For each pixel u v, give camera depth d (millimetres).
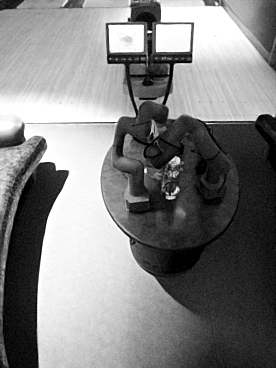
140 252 1829
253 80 4003
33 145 2249
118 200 1687
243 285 1874
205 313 1750
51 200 2430
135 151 2016
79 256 2043
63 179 2613
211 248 2077
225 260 2006
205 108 3470
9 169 2029
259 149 2896
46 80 4076
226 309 1765
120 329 1690
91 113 3417
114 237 2155
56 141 3032
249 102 3564
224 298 1814
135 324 1709
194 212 1615
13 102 3634
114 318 1735
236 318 1726
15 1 7574
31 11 6786
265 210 2325
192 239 1487
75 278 1923
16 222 2247
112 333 1674
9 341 1648
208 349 1608
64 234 2180
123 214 1611
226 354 1589
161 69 3012
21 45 5122
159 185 1772
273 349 1603
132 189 1572
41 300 1818
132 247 1913
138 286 1878
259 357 1576
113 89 3850
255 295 1825
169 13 6495
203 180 1688
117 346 1625
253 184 2539
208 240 1482
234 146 2935
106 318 1736
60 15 6492
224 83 3943
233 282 1890
